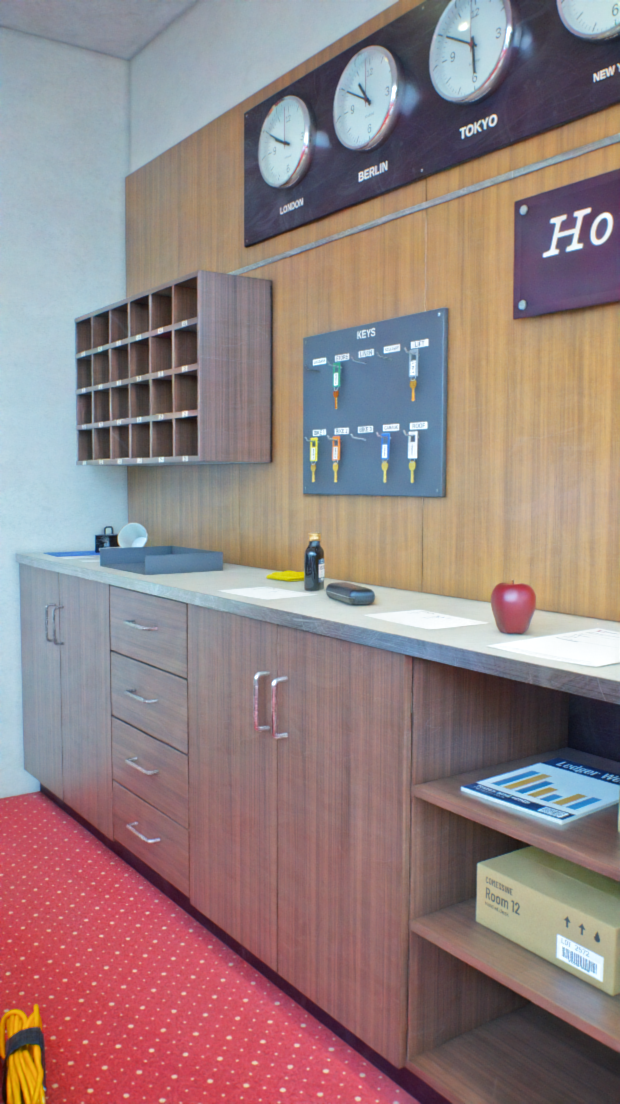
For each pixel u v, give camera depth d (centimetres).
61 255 336.3
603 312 174.3
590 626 169.6
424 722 163.5
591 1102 154.8
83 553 332.0
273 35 265.4
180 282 262.7
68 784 301.7
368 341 230.0
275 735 190.1
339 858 178.6
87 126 338.5
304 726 186.7
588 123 175.0
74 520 346.0
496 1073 162.9
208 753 220.9
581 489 180.3
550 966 148.7
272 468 271.5
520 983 143.6
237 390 263.0
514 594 157.8
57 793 311.0
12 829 306.2
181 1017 198.6
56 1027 194.3
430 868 166.8
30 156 327.3
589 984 143.2
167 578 250.6
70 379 341.5
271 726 190.1
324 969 184.4
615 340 172.4
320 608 192.7
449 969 171.4
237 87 282.8
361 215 232.7
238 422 263.9
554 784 162.1
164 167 320.9
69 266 338.3
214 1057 184.6
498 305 196.1
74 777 296.8
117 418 308.4
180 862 235.9
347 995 178.3
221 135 288.0
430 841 166.3
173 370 268.1
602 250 170.3
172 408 285.8
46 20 314.0
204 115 300.4
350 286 237.6
